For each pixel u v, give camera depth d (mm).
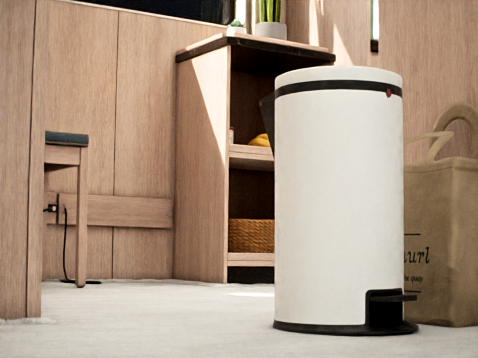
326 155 1604
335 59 3737
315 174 1610
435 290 1781
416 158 2153
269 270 3578
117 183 3666
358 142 1602
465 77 2017
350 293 1584
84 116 3598
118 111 3682
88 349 1274
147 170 3744
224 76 3472
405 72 2200
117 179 3667
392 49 2247
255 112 4035
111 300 2410
